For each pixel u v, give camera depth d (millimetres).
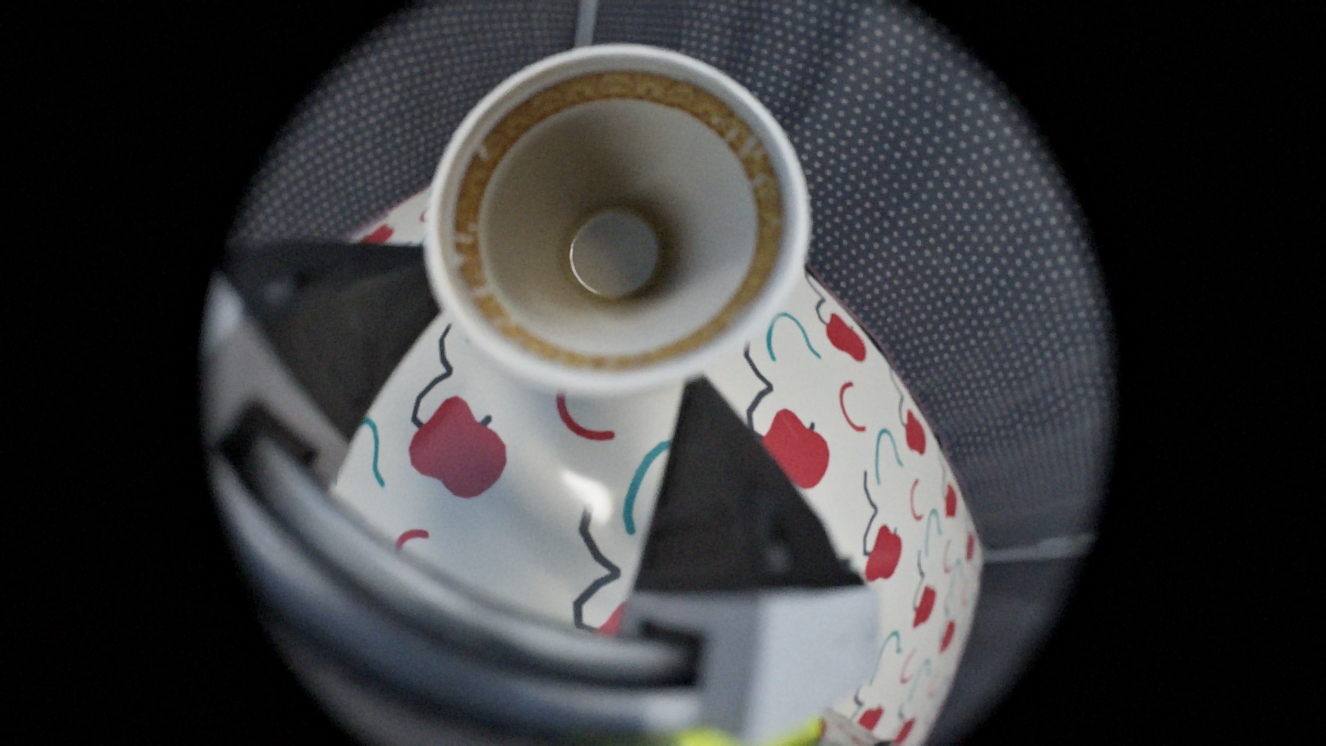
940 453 257
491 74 151
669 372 53
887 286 229
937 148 86
